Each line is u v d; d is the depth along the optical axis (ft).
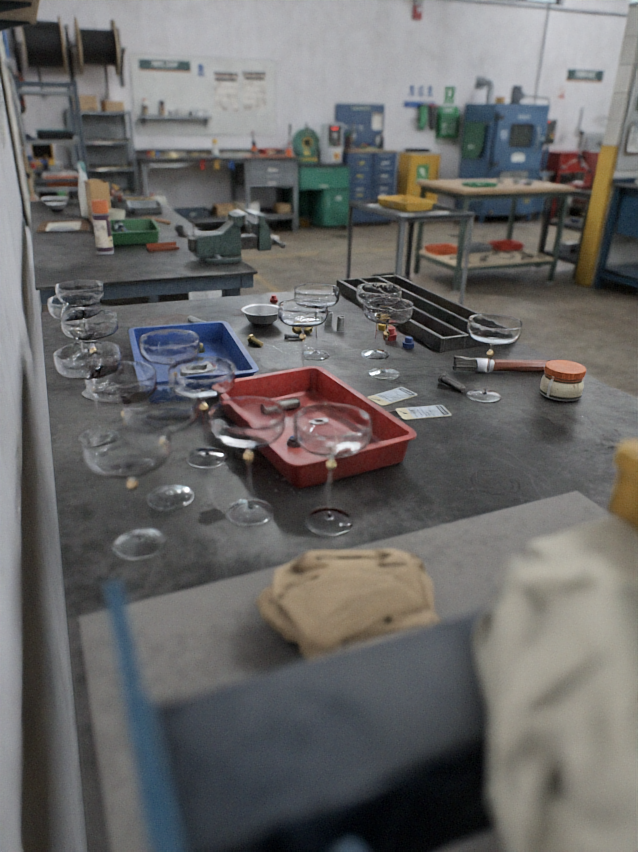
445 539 2.894
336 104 27.483
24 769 2.212
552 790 0.872
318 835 1.034
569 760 0.857
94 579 2.625
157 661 2.228
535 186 18.361
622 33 31.335
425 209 13.698
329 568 2.287
